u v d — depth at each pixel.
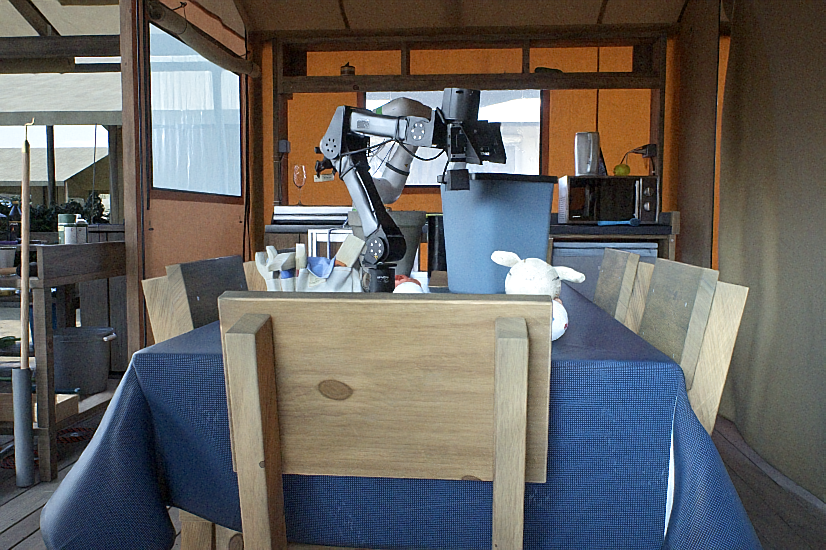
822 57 2.451
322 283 1.210
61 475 2.703
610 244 3.709
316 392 0.848
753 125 3.089
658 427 0.941
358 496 0.969
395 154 3.513
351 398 0.846
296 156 4.503
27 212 2.515
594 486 0.952
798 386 2.643
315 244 3.307
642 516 0.960
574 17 4.231
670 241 3.650
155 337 1.429
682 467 0.903
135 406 0.985
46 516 0.970
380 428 0.853
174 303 1.390
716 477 0.880
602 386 0.932
